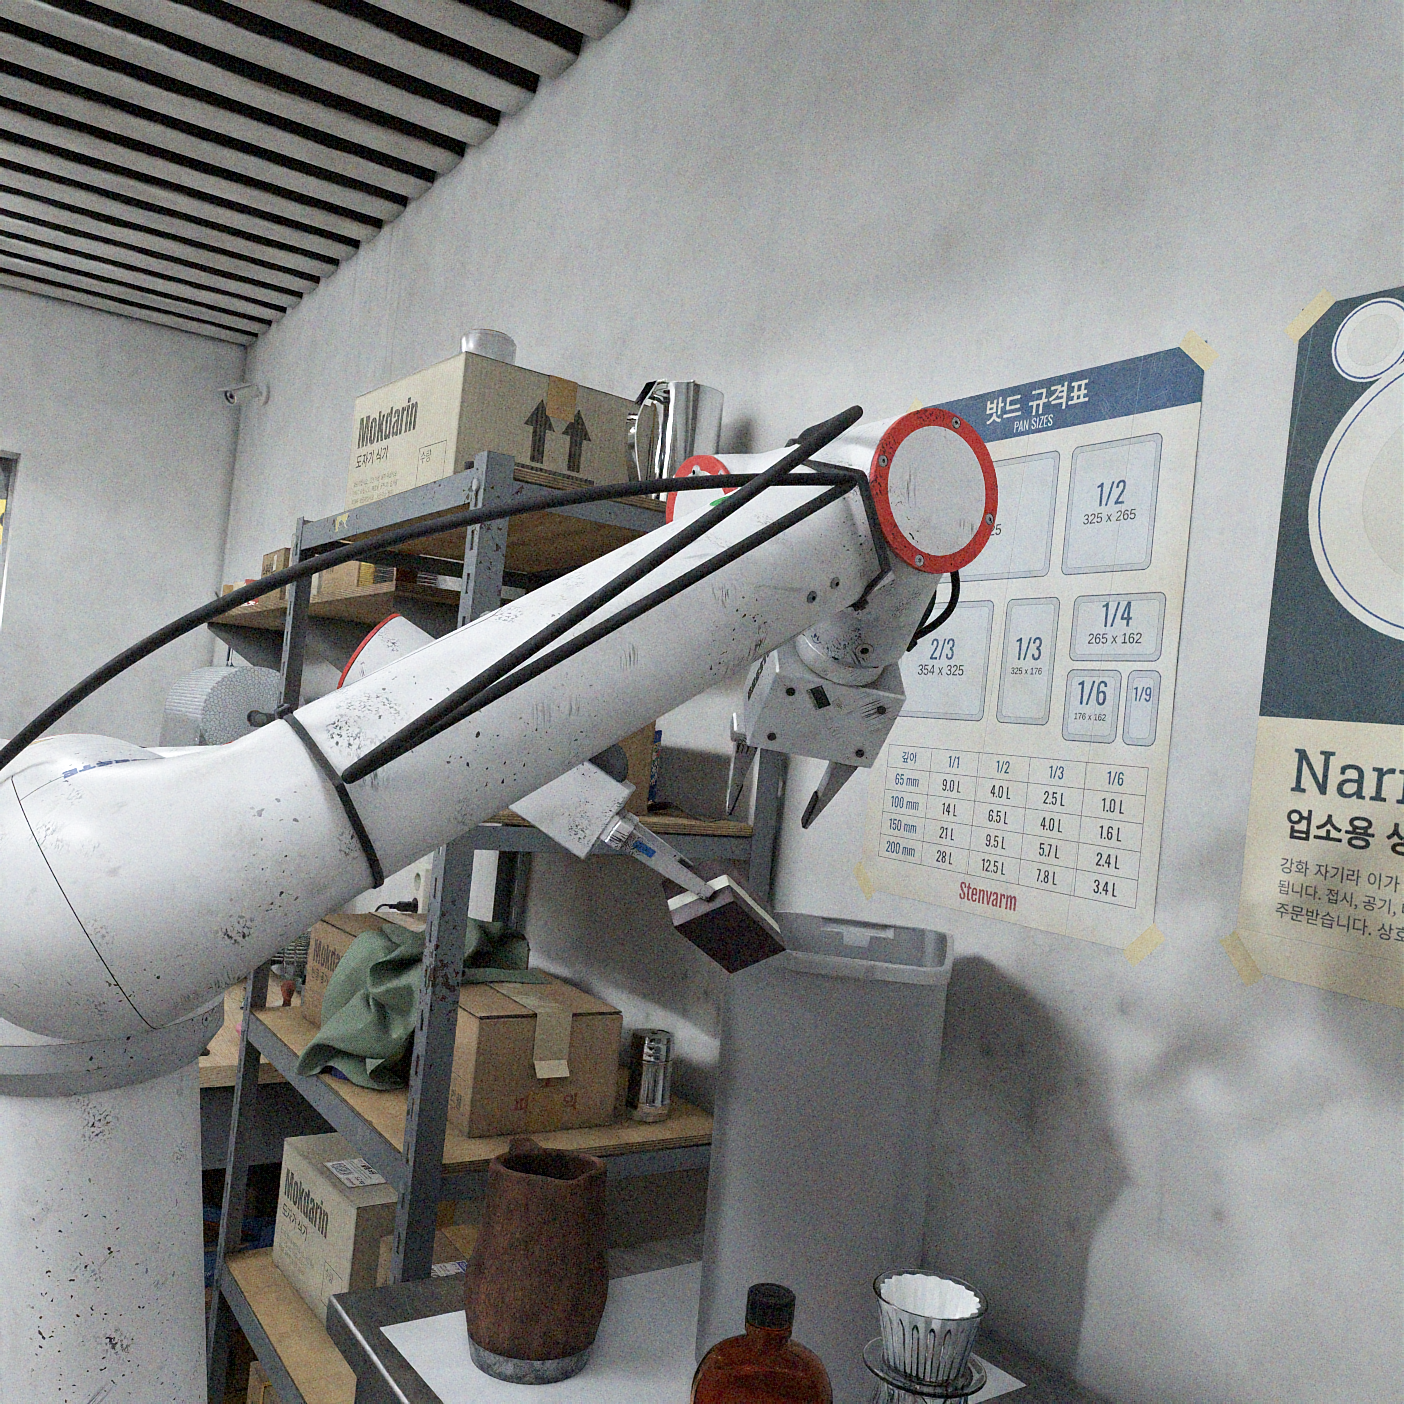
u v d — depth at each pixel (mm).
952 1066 1365
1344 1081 1009
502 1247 1085
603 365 2230
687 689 546
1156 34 1273
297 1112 2148
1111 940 1208
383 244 3396
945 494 597
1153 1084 1155
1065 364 1331
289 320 4188
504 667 433
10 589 4281
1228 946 1104
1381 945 995
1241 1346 1059
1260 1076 1069
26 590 4308
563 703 502
